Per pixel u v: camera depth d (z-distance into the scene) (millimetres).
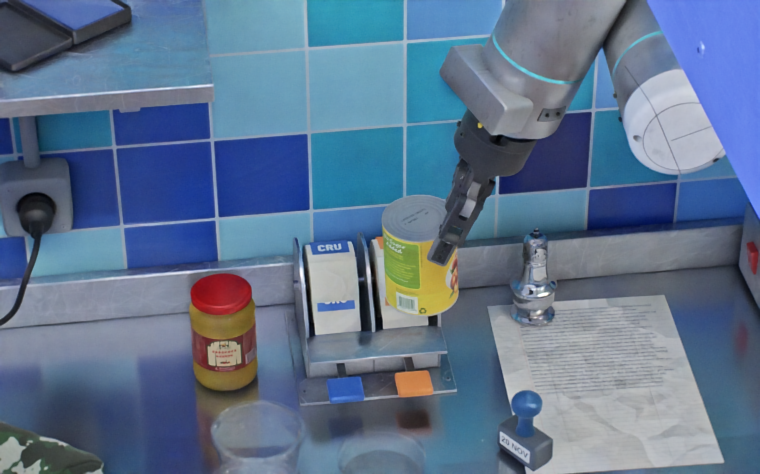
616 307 2373
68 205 2232
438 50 2234
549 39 1860
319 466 2148
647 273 2429
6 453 2146
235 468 2146
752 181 873
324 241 2273
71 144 2237
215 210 2314
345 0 2181
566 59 1874
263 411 2222
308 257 2240
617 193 2380
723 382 2261
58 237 2305
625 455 2160
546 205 2375
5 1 2018
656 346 2312
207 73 1920
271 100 2241
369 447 2173
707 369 2279
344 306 2237
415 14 2203
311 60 2218
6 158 2236
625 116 1808
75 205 2284
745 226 2378
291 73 2224
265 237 2345
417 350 2210
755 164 866
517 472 2140
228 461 2155
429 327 2243
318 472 2141
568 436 2185
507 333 2333
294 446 2175
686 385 2255
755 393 2245
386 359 2261
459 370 2279
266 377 2270
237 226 2331
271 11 2177
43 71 1924
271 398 2240
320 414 2218
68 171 2241
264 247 2353
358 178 2316
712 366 2284
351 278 2233
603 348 2310
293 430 2196
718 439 2182
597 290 2401
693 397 2238
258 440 2183
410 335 2232
